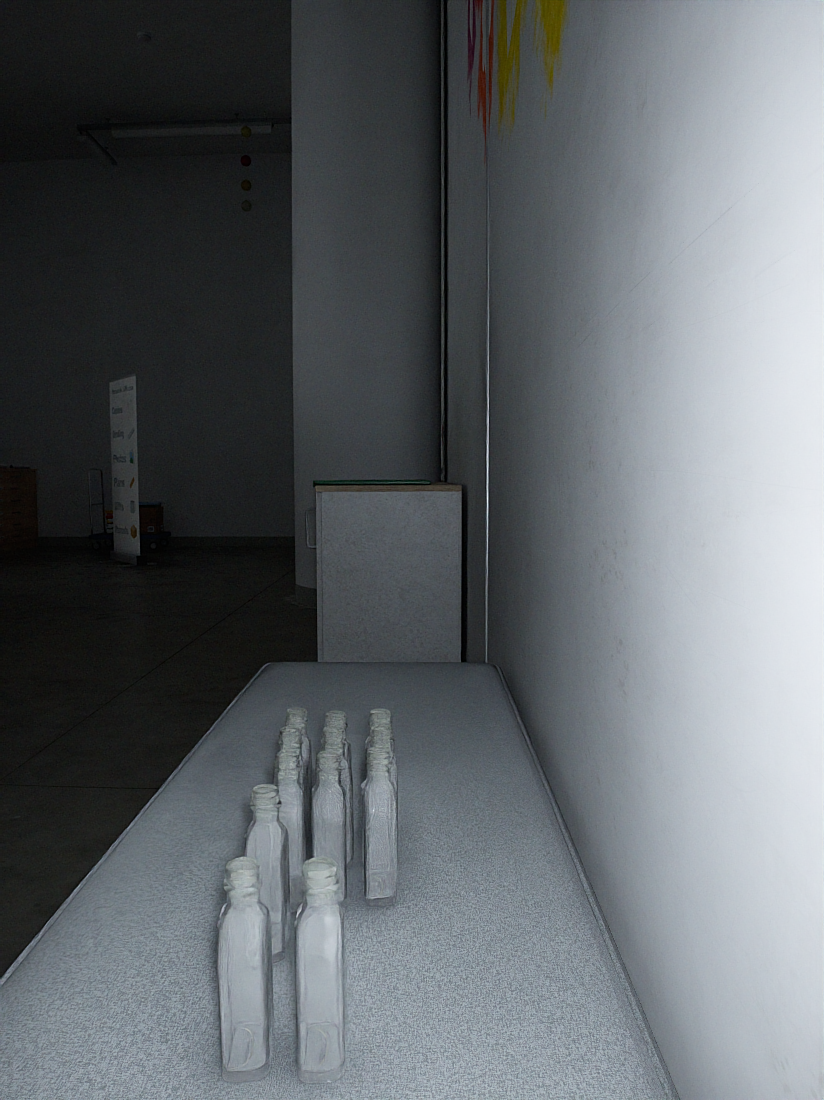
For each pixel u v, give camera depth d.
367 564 2.655
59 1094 0.386
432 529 2.641
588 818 0.722
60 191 8.467
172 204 8.456
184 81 6.782
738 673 0.380
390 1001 0.478
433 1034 0.442
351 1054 0.424
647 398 0.535
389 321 4.445
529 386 1.125
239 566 6.784
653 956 0.512
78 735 2.313
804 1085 0.301
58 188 8.464
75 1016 0.446
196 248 8.492
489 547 1.793
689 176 0.444
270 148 8.267
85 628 3.978
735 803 0.381
